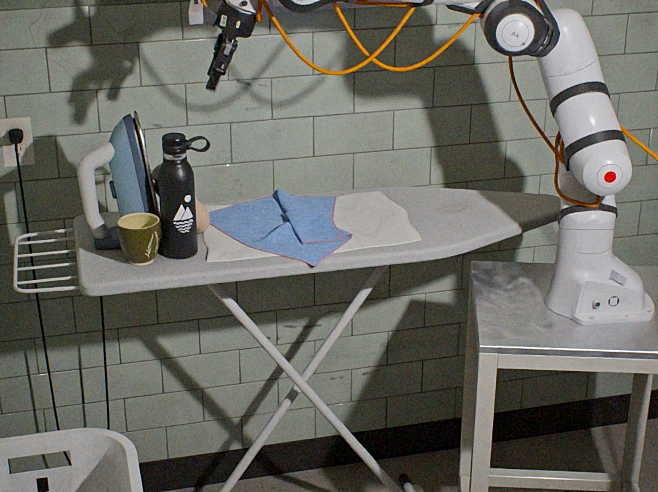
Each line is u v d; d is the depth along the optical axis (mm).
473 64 2730
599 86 2090
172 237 2264
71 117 2538
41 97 2503
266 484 3039
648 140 2939
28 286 2679
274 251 2317
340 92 2673
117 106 2554
